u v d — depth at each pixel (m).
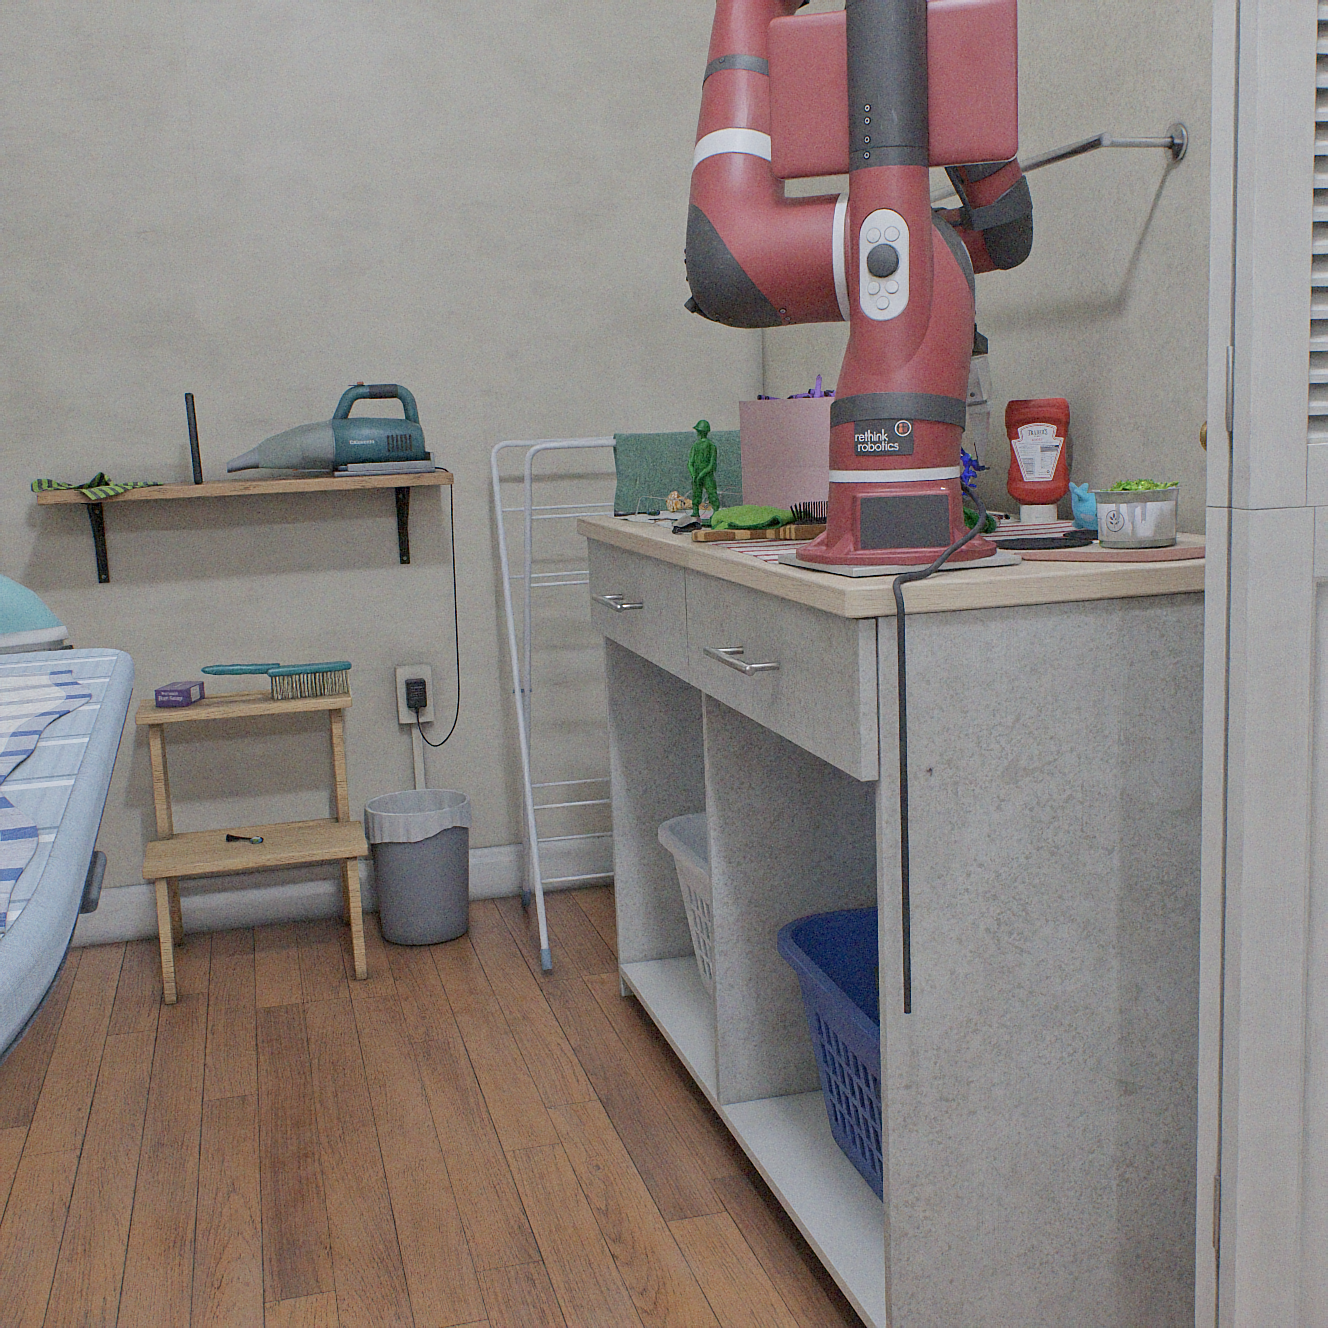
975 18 1.580
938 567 1.545
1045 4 2.144
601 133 3.253
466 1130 2.302
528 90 3.203
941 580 1.516
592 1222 2.025
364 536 3.246
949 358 1.606
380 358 3.204
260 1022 2.752
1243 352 1.304
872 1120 1.878
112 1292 1.906
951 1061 1.597
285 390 3.165
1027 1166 1.638
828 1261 1.805
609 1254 1.947
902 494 1.593
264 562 3.202
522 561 3.338
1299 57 1.262
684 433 2.847
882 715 1.523
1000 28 1.575
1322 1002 1.402
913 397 1.590
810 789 2.177
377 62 3.121
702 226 1.723
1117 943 1.628
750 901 2.178
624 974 2.764
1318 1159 1.426
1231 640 1.354
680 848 2.529
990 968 1.593
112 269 3.050
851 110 1.593
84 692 0.851
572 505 3.172
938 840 1.557
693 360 3.371
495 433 3.285
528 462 2.803
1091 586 1.554
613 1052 2.561
